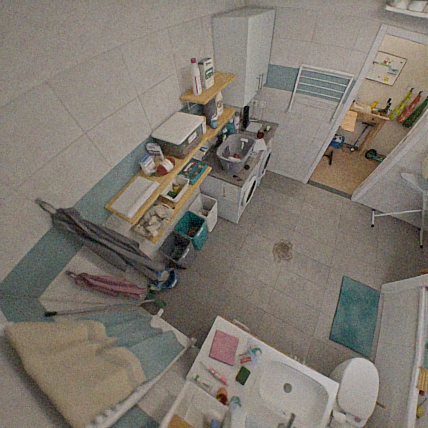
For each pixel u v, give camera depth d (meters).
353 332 1.679
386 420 1.038
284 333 1.761
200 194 2.200
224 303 1.973
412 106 2.141
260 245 2.310
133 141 1.041
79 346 0.554
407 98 2.129
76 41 0.579
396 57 1.891
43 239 0.785
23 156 0.597
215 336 1.117
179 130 1.109
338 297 1.889
